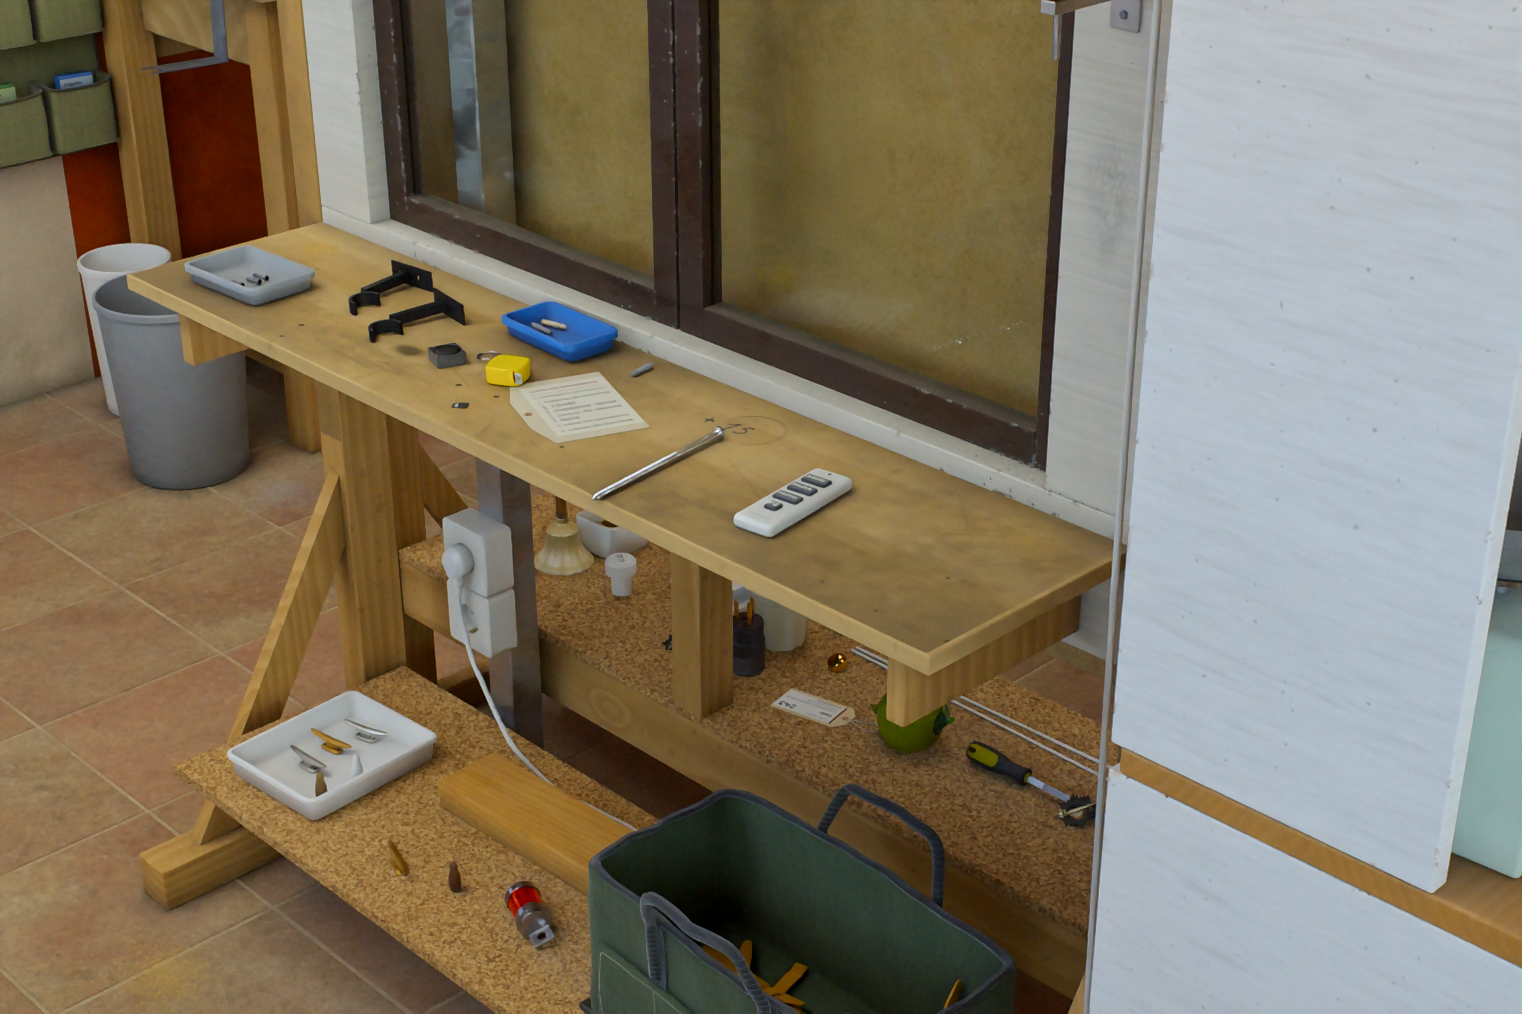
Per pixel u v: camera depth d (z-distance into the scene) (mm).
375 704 2761
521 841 2509
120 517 3779
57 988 2631
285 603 2778
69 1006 2601
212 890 2807
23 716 3193
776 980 2305
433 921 2412
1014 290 2031
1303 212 1273
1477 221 1194
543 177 2497
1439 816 1339
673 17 2087
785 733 2582
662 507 1903
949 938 2122
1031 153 1965
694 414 2085
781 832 2278
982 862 2348
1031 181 1975
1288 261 1291
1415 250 1228
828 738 2572
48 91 4020
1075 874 2328
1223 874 1484
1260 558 1376
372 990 2625
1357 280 1261
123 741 3129
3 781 3037
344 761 2698
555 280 2351
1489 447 1233
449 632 2981
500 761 2633
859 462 1986
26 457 4002
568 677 2801
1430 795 1339
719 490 1934
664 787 3019
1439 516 1271
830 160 2153
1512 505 1437
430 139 2635
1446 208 1205
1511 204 1177
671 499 1918
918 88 2039
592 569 2958
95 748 3112
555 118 2447
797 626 2742
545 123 2463
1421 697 1321
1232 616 1407
